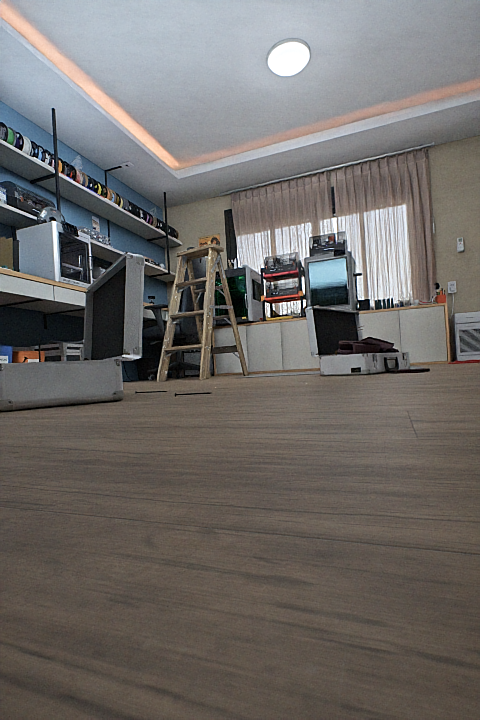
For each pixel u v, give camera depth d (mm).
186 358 4929
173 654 81
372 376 1571
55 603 103
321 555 120
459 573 106
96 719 67
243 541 133
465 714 64
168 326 3291
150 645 85
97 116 3496
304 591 101
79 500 188
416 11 2854
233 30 2923
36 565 124
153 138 4201
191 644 84
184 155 4565
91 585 110
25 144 3136
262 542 131
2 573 120
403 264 4326
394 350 1963
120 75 3295
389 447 264
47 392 840
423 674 72
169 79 3372
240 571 113
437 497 164
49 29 2825
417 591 98
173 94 3556
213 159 4688
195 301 3595
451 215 4246
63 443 360
